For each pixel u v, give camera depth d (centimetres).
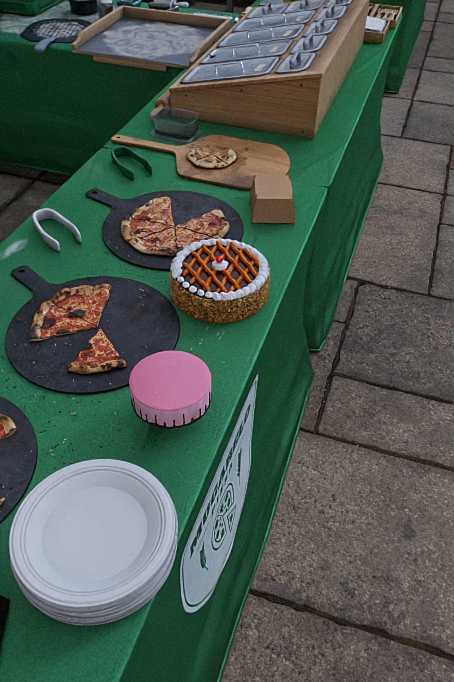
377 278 277.9
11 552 93.0
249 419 148.4
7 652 90.5
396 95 427.0
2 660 89.7
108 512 100.0
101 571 92.8
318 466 204.3
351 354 242.7
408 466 204.9
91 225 171.5
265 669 159.0
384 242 298.5
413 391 229.4
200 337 139.6
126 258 159.4
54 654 90.4
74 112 292.4
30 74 285.3
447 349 245.5
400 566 179.7
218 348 137.1
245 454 154.5
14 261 159.0
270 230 171.1
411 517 191.3
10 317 143.4
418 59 478.2
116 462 104.8
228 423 122.1
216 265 145.4
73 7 303.1
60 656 90.2
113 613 90.7
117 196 182.8
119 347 135.7
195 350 136.5
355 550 183.1
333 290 251.6
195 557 124.0
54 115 297.3
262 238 168.3
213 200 180.6
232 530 152.7
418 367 238.1
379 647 163.4
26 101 296.8
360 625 167.8
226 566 152.9
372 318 258.3
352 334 251.1
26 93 293.5
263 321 143.8
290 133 213.2
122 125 288.9
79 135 300.8
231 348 137.2
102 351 134.0
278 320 153.0
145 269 157.4
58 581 90.7
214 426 121.3
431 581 176.6
